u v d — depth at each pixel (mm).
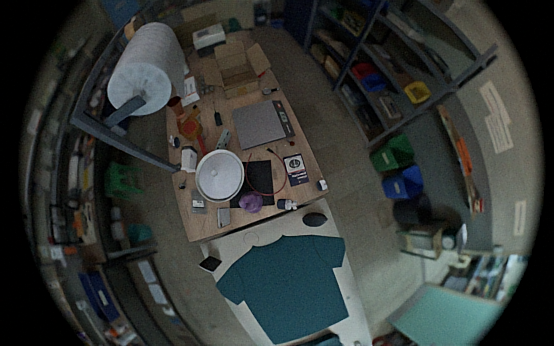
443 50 535
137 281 971
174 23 1334
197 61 827
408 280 1349
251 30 2191
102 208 975
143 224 1230
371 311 1234
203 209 613
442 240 883
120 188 1031
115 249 951
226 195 556
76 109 113
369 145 1628
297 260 667
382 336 1081
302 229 710
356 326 566
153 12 410
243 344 1036
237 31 1001
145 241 1257
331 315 589
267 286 622
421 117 1117
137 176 1428
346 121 1806
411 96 884
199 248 1331
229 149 693
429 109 931
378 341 980
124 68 179
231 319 1142
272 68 1934
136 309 725
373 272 1382
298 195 668
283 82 1877
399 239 1495
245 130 681
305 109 1794
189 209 613
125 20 837
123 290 736
